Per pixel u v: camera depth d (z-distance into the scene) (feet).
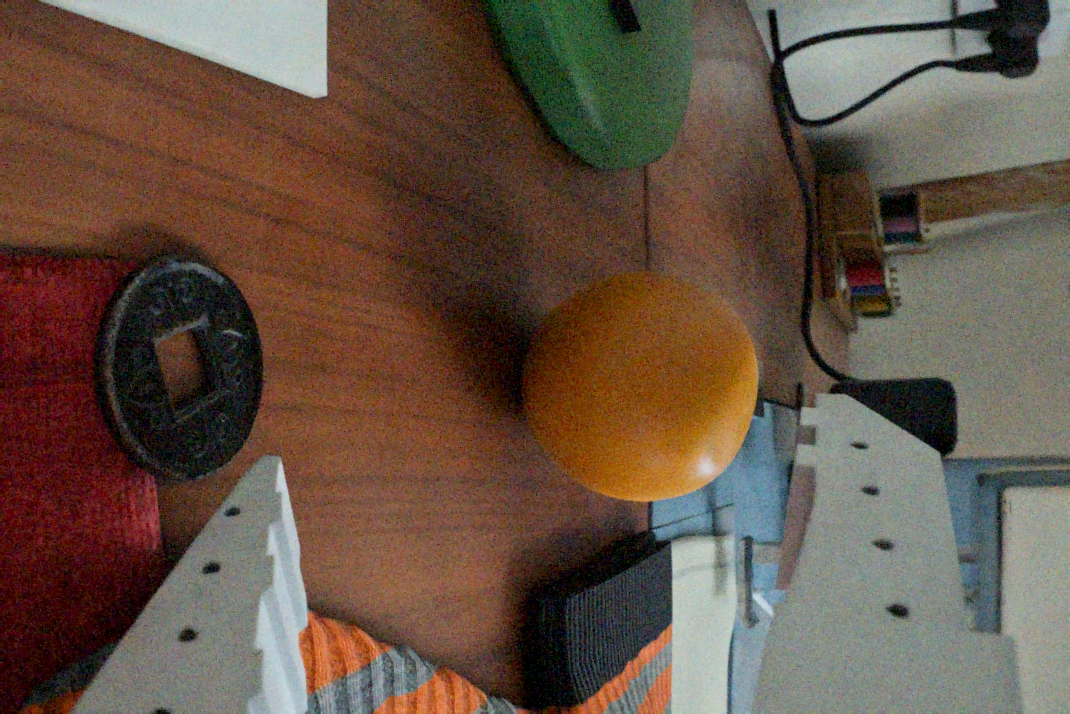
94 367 0.307
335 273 0.451
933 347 4.065
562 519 0.712
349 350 0.460
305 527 0.420
